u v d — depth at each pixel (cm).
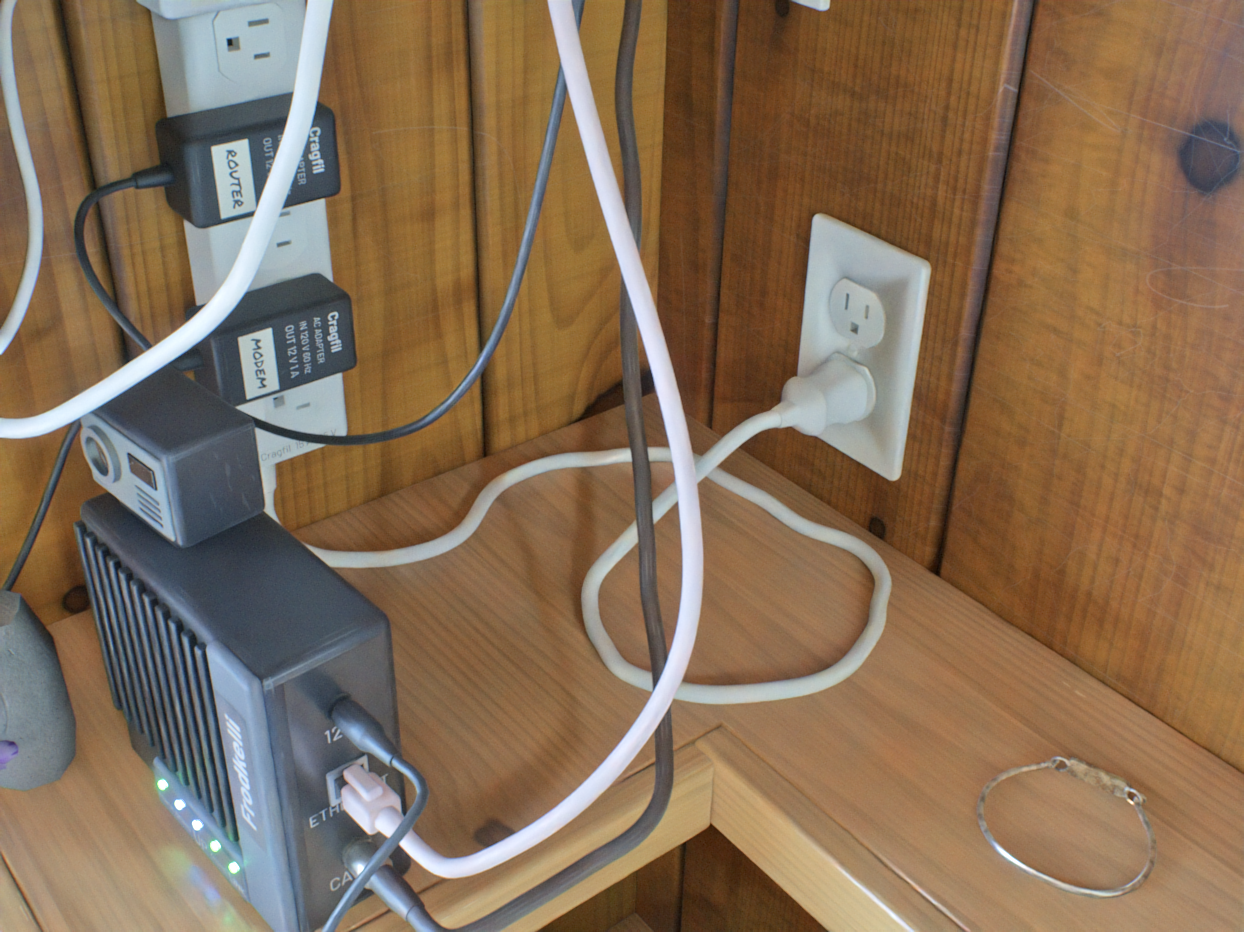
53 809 55.6
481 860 43.1
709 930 99.2
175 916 51.5
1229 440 54.1
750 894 93.2
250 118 53.9
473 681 62.2
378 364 70.0
